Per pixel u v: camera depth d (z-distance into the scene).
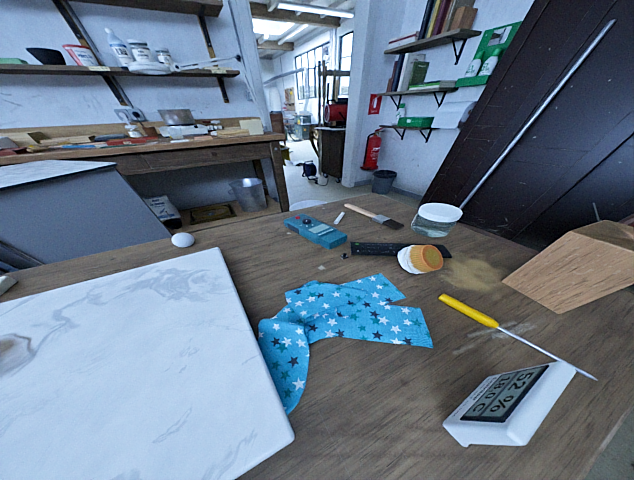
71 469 0.148
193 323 0.248
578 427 0.184
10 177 0.610
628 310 0.284
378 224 0.512
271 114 4.166
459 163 1.570
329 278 0.356
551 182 1.165
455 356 0.240
